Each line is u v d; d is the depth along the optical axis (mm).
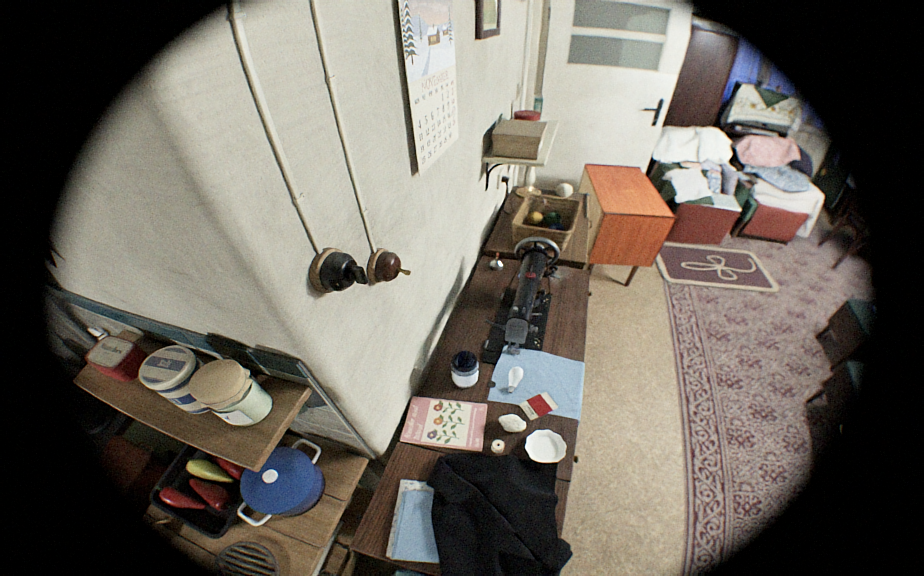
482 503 750
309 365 515
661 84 2223
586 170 2405
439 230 926
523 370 1063
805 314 2173
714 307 2251
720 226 2651
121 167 277
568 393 1006
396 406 909
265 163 332
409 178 670
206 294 424
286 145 352
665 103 2318
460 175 998
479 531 720
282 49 304
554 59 2234
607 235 2026
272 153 337
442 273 1048
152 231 346
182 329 549
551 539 709
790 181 2614
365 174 517
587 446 1591
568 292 1333
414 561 690
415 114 596
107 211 341
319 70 363
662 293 2373
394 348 800
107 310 597
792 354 1926
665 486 1426
